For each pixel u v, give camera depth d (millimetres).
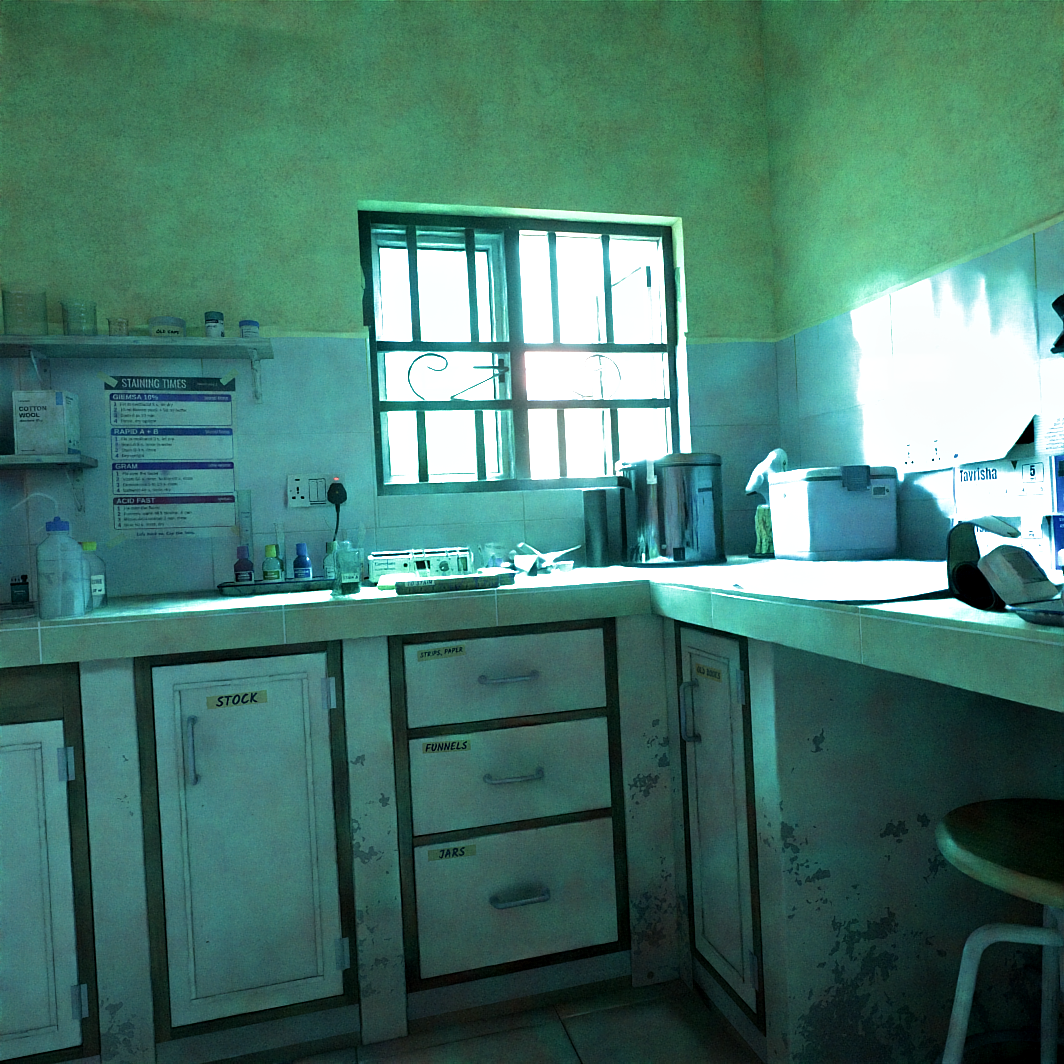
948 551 959
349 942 1565
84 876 1445
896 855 1383
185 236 2009
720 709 1506
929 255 1824
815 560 1879
